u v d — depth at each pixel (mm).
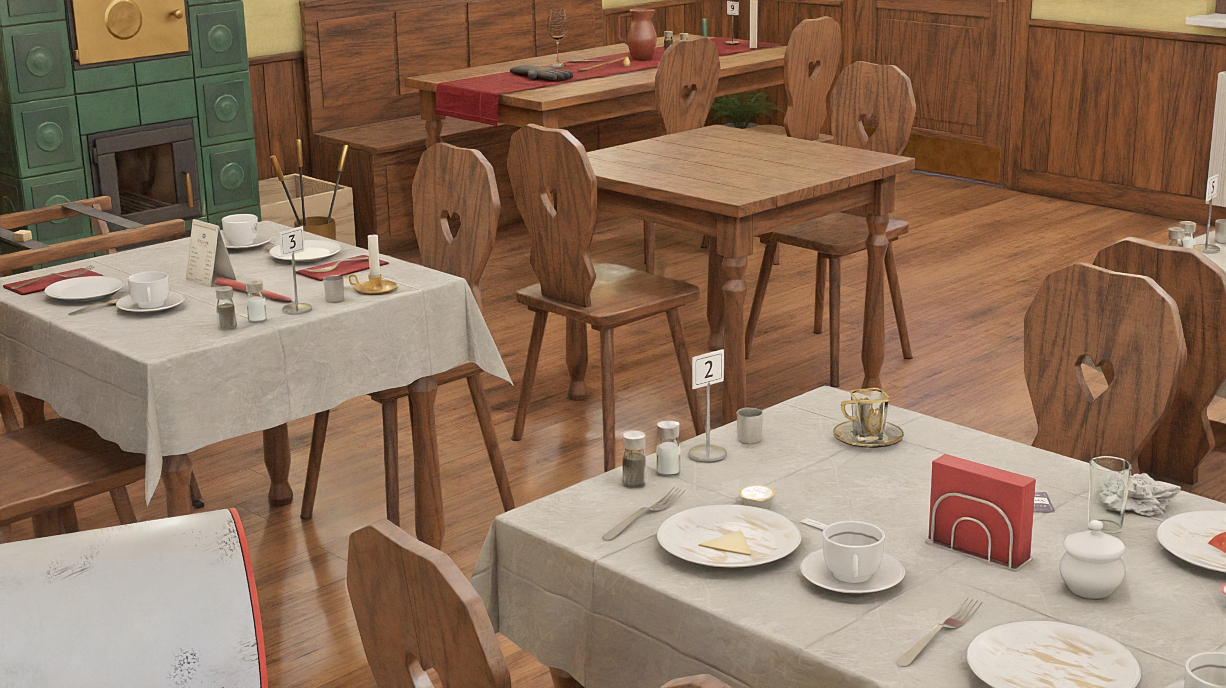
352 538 2090
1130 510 2525
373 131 6953
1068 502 2560
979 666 2052
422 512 3935
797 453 2764
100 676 811
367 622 2141
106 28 5525
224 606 833
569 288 4565
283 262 3937
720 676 2244
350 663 3626
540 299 4628
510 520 2526
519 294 4687
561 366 5477
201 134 5883
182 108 5807
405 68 7185
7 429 4184
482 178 4123
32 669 800
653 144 5194
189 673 826
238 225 4019
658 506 2559
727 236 4526
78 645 808
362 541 2069
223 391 3373
